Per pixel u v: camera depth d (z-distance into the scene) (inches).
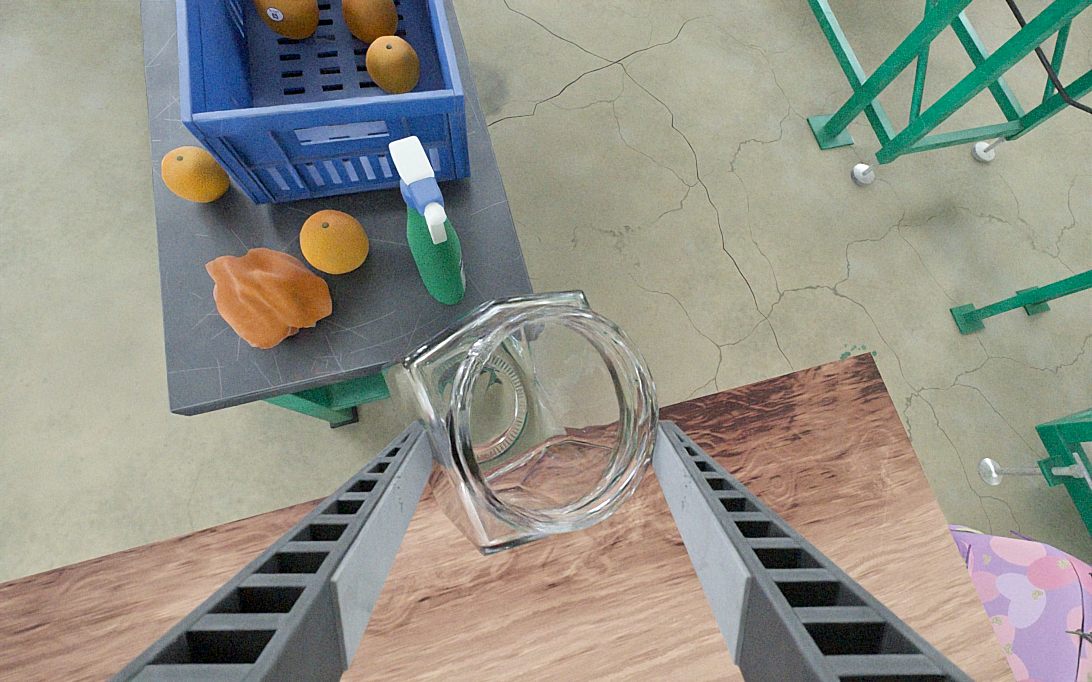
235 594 2.84
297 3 25.92
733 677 11.30
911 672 2.32
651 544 11.91
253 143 21.51
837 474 13.01
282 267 23.36
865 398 13.75
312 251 22.61
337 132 26.82
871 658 2.39
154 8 28.31
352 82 27.86
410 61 26.19
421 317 25.03
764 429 13.12
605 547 11.76
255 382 23.12
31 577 10.18
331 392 35.91
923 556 12.67
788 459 12.96
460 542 11.39
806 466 12.97
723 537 3.40
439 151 24.91
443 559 11.25
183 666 2.32
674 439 4.96
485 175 27.88
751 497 3.86
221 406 23.46
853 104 53.08
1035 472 43.56
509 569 11.36
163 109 26.55
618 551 11.77
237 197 25.64
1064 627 28.79
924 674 2.32
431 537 11.35
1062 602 29.47
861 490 12.97
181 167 22.93
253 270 23.04
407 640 10.70
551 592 11.33
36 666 9.78
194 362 23.03
